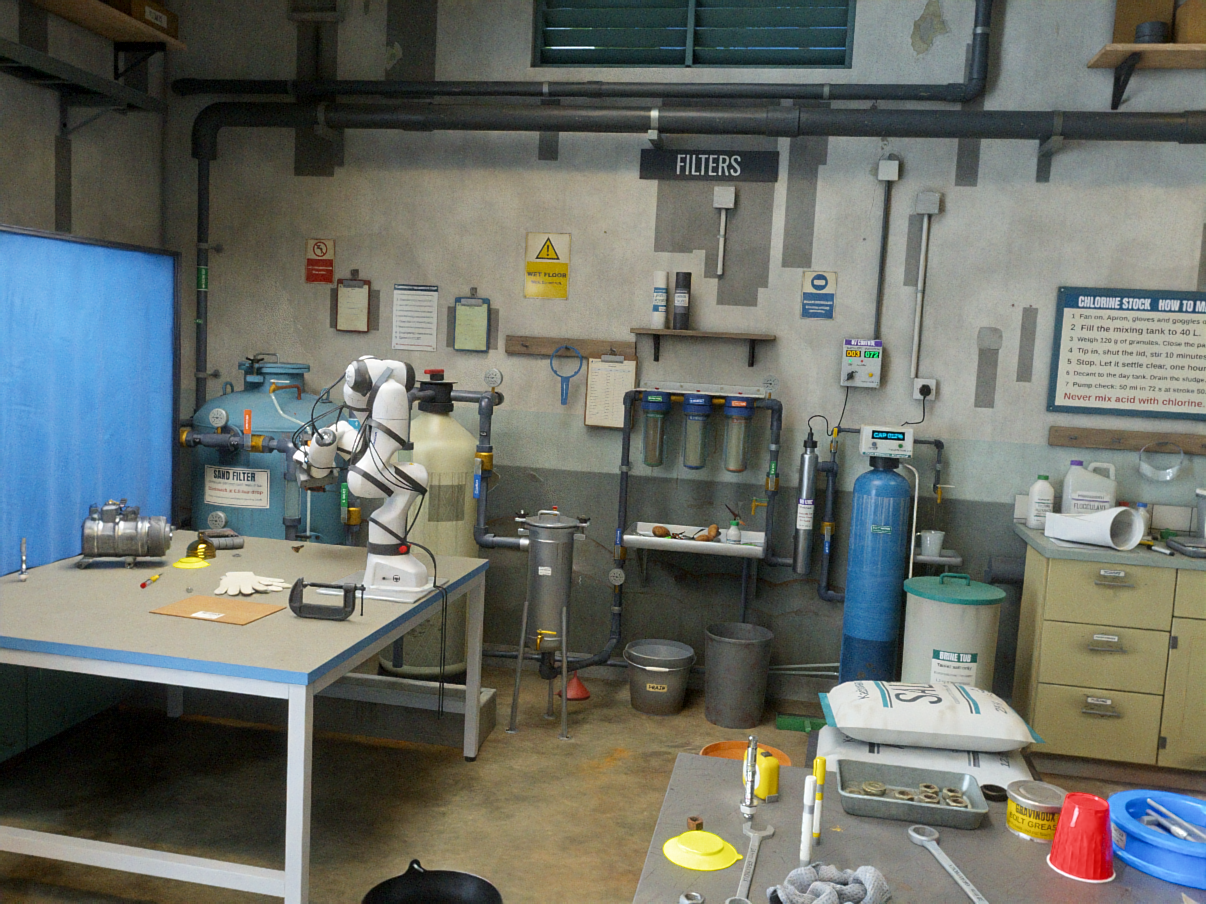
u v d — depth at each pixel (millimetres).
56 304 3373
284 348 5033
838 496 4615
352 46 4834
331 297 4965
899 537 4266
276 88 4817
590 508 4827
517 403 4845
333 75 4864
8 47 3717
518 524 4898
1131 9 4196
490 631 4972
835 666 4686
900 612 4348
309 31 4865
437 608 3339
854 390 4561
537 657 4814
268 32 4902
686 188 4614
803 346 4584
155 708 4204
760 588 4716
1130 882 1549
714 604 4762
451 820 3380
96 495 3619
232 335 5076
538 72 4687
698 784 1816
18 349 3232
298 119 4719
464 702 3835
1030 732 3147
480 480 4098
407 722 4008
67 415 3454
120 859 2624
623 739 4149
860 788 1829
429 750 3938
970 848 1631
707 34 4618
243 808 3387
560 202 4723
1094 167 4303
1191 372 4292
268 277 5015
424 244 4857
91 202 4578
